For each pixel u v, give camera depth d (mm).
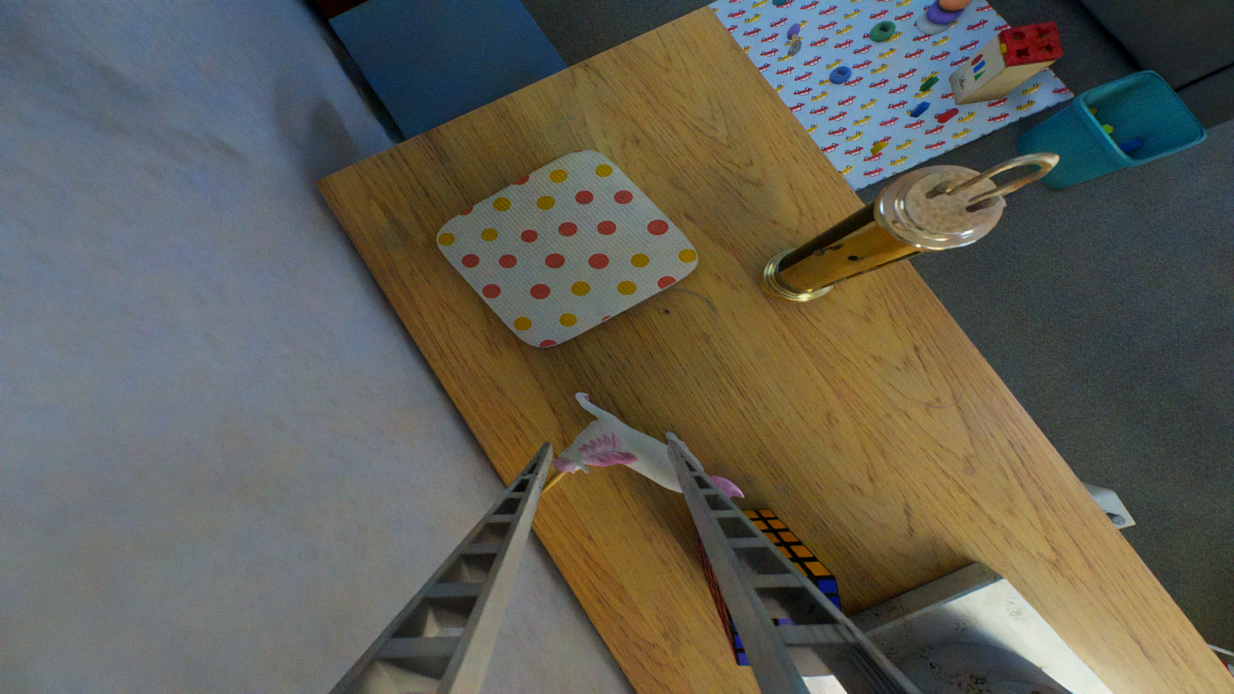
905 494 201
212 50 250
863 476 203
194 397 110
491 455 222
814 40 977
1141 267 893
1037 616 179
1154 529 870
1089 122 783
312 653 98
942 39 949
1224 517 858
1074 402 895
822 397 206
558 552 216
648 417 214
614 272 202
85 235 111
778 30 987
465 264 210
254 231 178
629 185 203
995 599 181
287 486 118
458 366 226
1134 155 852
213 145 190
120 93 156
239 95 245
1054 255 911
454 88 565
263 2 428
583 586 214
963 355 201
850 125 961
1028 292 913
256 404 126
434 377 248
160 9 223
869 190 955
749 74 217
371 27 581
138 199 133
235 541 98
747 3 994
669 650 208
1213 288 878
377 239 233
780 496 206
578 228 205
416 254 231
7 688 60
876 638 185
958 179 109
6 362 81
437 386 244
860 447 203
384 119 658
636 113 222
